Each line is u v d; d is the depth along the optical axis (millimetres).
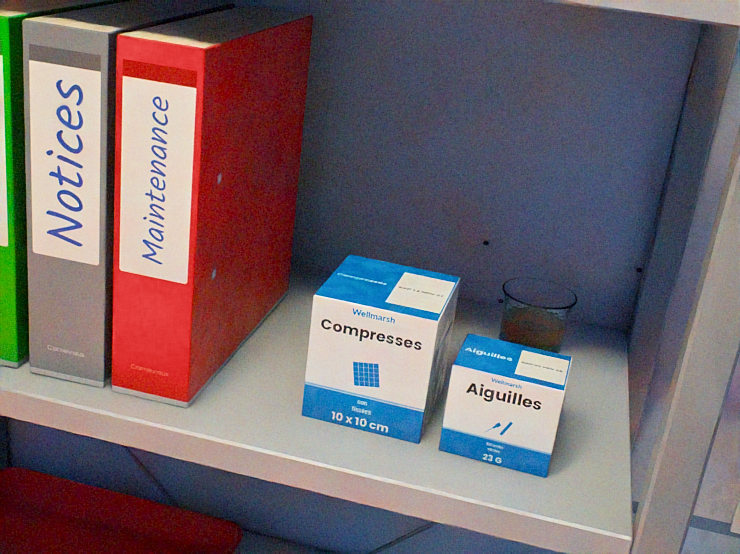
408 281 857
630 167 1056
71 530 1299
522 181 1090
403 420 822
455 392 798
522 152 1079
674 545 727
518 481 792
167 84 736
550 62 1038
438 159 1105
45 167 787
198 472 1343
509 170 1089
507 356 817
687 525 720
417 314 791
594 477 811
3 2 815
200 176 758
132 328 821
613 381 984
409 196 1129
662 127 1033
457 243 1135
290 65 933
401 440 830
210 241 810
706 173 1038
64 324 837
